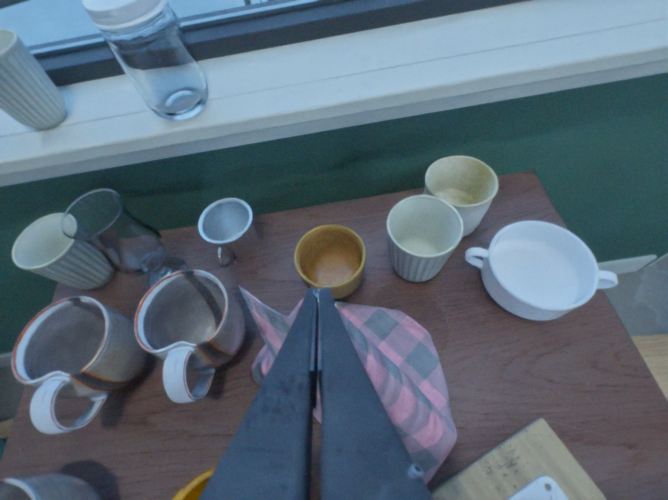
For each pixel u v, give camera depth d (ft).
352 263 1.376
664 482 0.961
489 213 1.468
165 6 1.060
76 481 0.969
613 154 2.004
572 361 1.142
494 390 1.125
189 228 1.613
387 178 1.953
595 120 1.752
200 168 1.719
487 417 1.089
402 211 1.212
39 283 2.509
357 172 1.880
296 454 0.242
